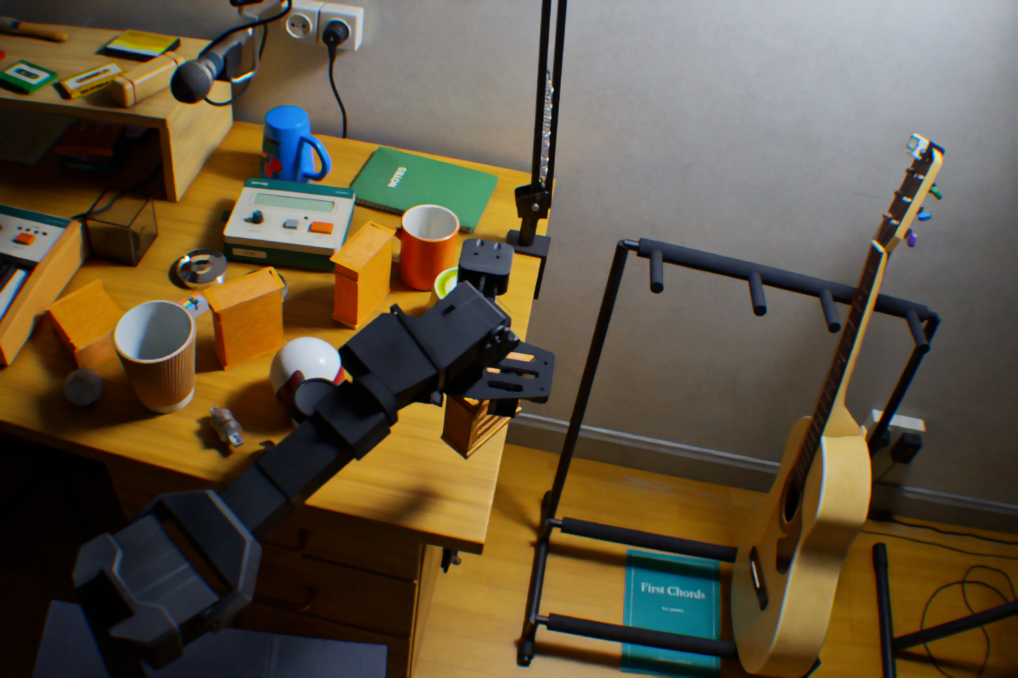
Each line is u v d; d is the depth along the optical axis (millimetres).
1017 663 1750
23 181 1297
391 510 994
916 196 1240
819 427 1425
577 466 2001
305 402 948
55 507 1700
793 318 1653
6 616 1504
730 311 1665
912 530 1994
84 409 1016
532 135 1459
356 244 1135
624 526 1905
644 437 1957
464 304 674
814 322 1651
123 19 1381
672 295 1659
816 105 1332
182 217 1286
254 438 1032
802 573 1418
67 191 1294
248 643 971
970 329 1598
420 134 1487
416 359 651
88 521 1583
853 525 1364
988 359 1644
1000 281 1504
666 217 1536
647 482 1996
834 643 1755
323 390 963
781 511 1543
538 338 1790
